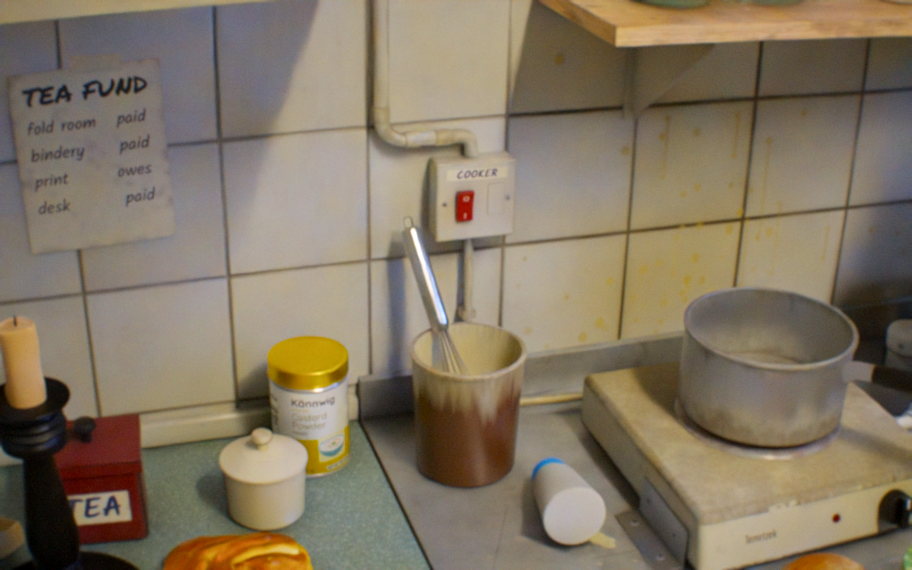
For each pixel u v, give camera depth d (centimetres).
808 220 150.1
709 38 112.4
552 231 139.5
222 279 129.7
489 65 128.7
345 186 129.6
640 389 133.1
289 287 132.5
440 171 128.4
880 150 149.1
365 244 133.1
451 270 137.6
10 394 96.7
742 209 146.1
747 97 140.0
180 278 128.1
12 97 114.6
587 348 146.3
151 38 116.7
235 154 124.4
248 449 121.0
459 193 129.2
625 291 145.8
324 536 120.4
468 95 129.4
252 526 120.5
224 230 127.7
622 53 132.8
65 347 127.3
